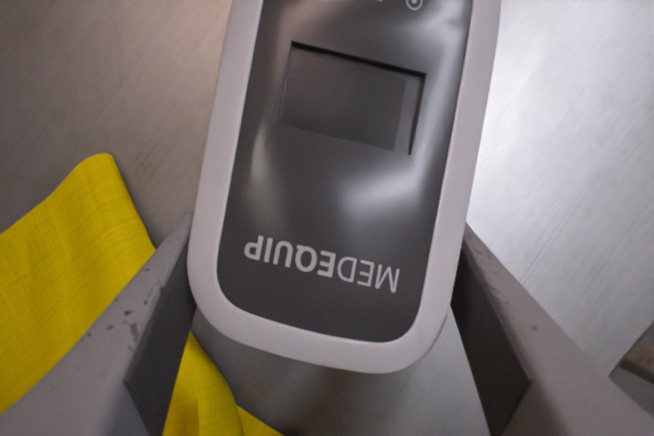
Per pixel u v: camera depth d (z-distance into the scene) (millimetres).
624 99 137
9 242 134
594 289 139
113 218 124
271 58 80
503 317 73
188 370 115
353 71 82
